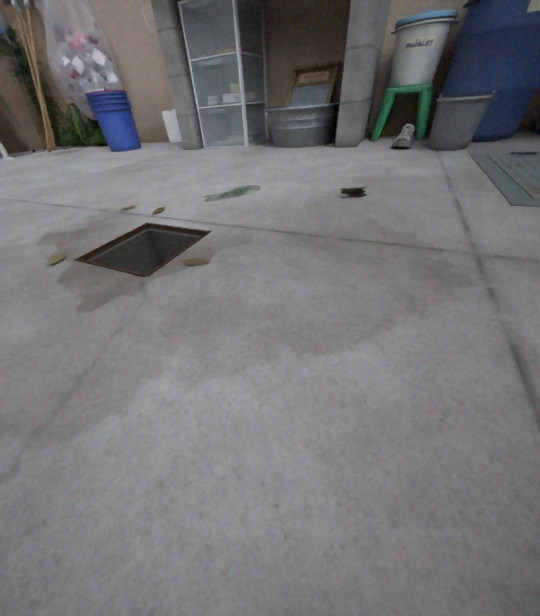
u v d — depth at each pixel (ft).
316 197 2.485
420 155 3.635
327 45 5.046
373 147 4.428
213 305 1.263
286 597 0.506
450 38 4.348
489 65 3.562
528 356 0.900
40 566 0.568
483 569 0.516
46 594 0.534
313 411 0.801
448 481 0.635
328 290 1.290
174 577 0.539
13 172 5.253
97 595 0.527
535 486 0.614
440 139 3.725
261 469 0.686
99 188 3.499
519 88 3.592
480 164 2.964
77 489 0.681
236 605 0.503
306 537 0.573
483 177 2.593
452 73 3.981
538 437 0.697
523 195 2.093
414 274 1.344
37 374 1.001
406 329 1.043
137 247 2.194
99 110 6.119
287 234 1.858
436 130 3.730
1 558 0.583
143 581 0.538
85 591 0.533
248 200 2.571
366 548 0.552
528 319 1.037
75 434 0.800
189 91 5.345
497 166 2.843
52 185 3.900
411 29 3.923
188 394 0.881
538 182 2.318
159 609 0.506
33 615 0.512
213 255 1.685
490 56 3.518
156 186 3.342
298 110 4.562
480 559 0.527
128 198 2.974
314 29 4.987
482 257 1.425
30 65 7.640
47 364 1.038
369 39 3.707
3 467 0.738
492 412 0.758
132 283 1.483
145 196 2.988
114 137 6.525
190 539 0.585
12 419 0.856
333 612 0.487
